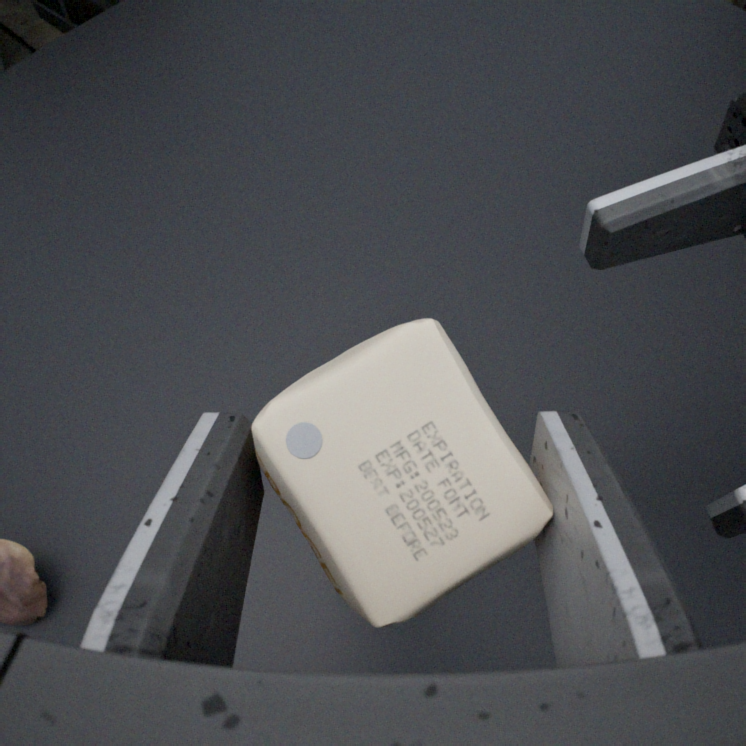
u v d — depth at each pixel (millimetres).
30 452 320
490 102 460
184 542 72
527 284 375
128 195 413
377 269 379
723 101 481
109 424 330
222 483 86
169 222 399
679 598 61
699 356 352
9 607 257
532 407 336
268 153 430
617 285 376
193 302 368
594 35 521
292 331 358
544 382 343
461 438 92
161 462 320
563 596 84
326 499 89
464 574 88
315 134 439
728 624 276
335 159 426
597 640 67
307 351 352
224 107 458
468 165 424
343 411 90
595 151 435
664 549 297
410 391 92
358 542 88
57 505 306
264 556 297
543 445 100
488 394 340
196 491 81
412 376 92
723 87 493
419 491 89
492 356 351
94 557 294
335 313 364
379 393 91
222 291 372
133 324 361
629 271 381
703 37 539
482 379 344
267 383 342
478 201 407
